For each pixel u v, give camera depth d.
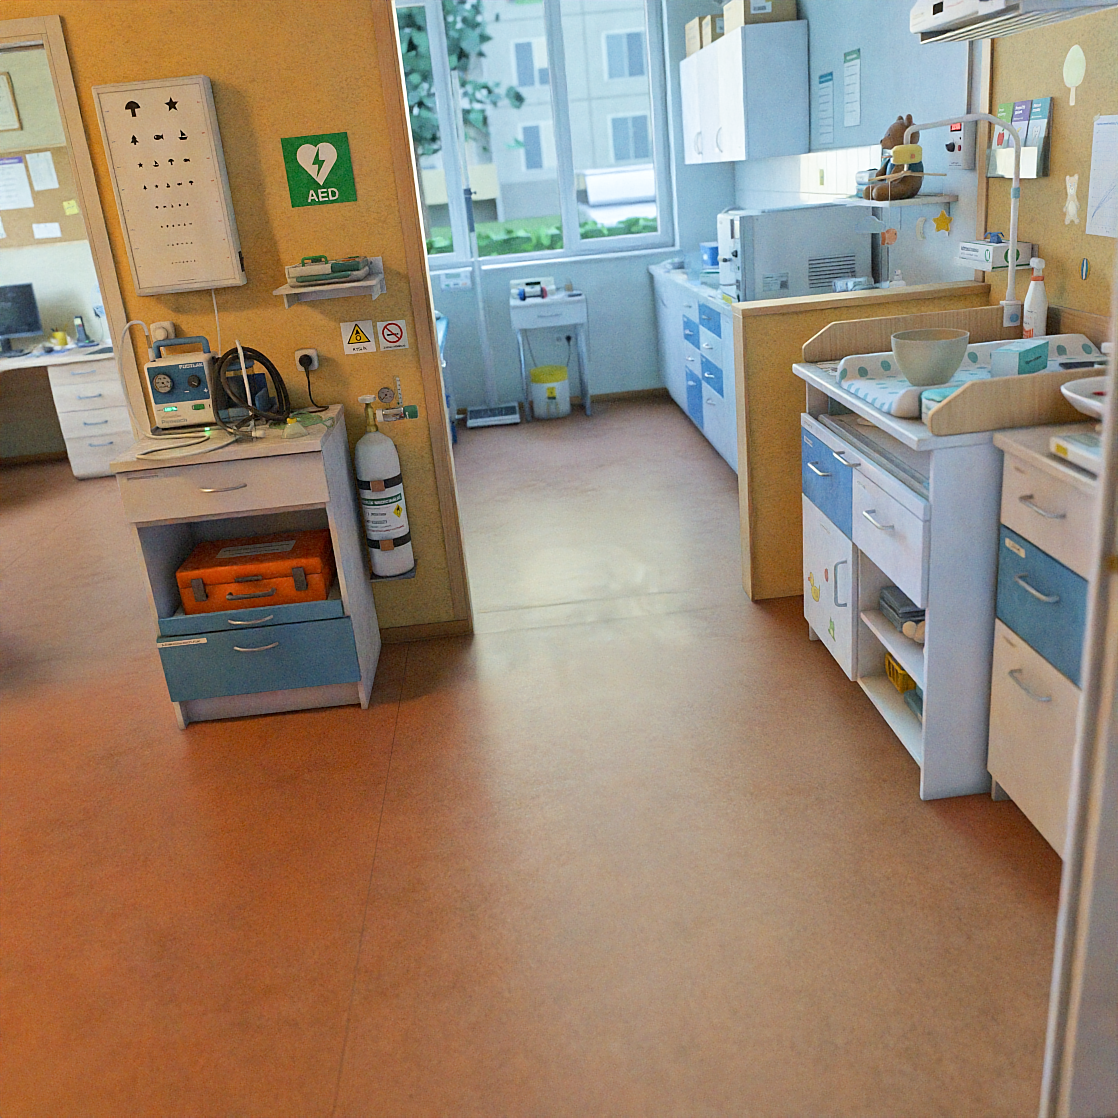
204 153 3.106
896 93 4.043
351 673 3.203
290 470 2.980
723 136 5.580
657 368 7.204
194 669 3.165
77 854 2.659
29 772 3.081
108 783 2.980
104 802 2.885
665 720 3.029
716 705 3.084
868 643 2.918
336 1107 1.847
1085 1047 1.411
